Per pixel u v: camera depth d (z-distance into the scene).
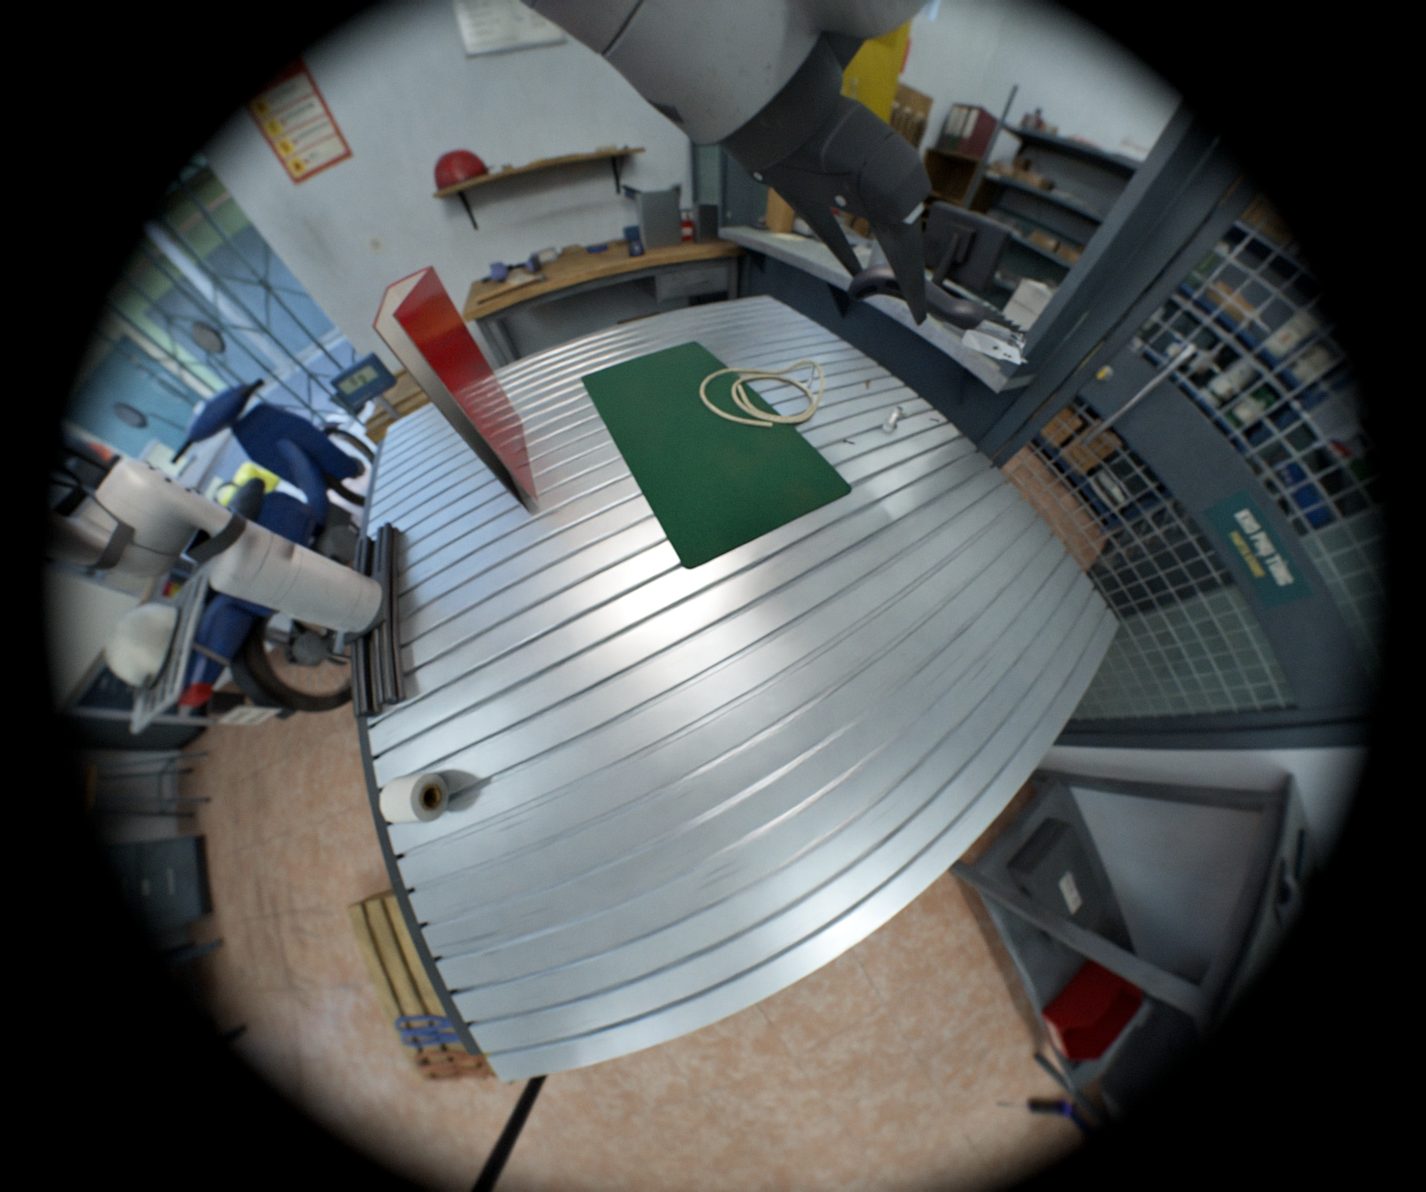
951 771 0.301
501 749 0.308
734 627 0.377
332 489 1.037
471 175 0.609
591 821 0.291
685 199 1.151
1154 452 0.335
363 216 0.559
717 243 1.110
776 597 0.393
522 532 0.431
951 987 0.571
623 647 0.365
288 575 0.209
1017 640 0.367
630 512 0.445
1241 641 0.368
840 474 0.482
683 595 0.393
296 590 0.220
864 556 0.420
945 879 0.761
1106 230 0.179
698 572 0.406
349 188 0.445
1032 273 1.237
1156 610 0.824
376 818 0.254
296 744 0.840
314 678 0.984
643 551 0.432
